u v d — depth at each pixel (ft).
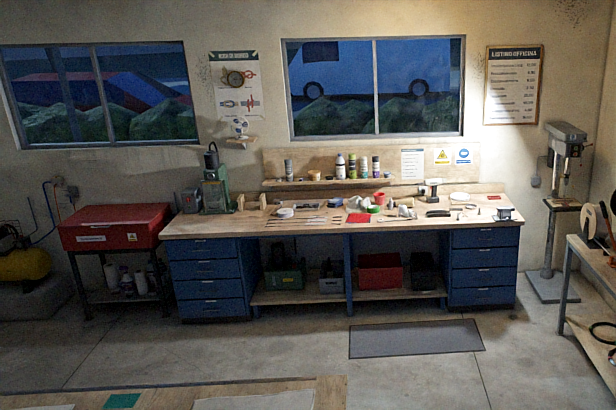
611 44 13.950
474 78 14.283
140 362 12.667
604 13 13.852
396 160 14.936
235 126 14.390
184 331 13.883
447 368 12.249
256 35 13.554
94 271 15.756
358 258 15.101
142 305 15.174
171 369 12.395
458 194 15.254
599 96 14.667
